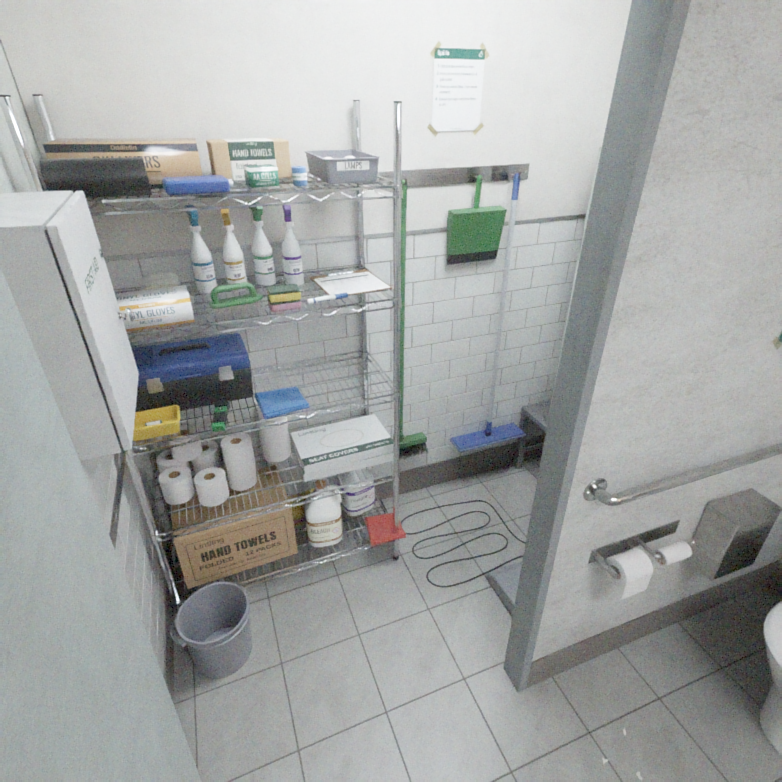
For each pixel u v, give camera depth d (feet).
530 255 7.483
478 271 7.273
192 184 4.302
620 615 6.038
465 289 7.335
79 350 3.049
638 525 5.196
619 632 6.197
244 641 6.048
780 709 5.263
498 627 6.630
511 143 6.557
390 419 7.960
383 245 6.541
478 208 6.687
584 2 6.081
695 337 4.095
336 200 4.740
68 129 4.845
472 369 8.108
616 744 5.480
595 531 4.942
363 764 5.297
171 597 6.846
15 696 1.562
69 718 1.915
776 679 5.009
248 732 5.558
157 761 3.031
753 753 5.444
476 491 8.896
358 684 5.991
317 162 5.071
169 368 5.419
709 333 4.137
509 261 7.156
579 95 6.603
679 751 5.439
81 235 3.276
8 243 2.679
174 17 4.753
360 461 6.709
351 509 7.546
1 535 1.653
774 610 5.219
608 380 3.949
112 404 3.277
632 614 6.149
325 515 6.844
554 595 5.232
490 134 6.395
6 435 1.828
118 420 3.342
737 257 3.827
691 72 2.937
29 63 4.546
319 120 5.591
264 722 5.642
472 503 8.632
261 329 6.459
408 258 6.766
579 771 5.263
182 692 5.925
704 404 4.598
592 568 5.263
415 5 5.431
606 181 3.281
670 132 3.075
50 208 3.074
